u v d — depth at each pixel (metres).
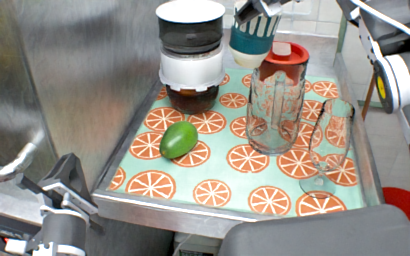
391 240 0.150
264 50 0.557
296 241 0.154
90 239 0.657
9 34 0.413
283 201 0.629
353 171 0.684
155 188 0.664
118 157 0.739
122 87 0.761
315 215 0.169
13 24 0.405
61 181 0.406
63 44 0.510
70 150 0.565
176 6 0.760
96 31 0.610
